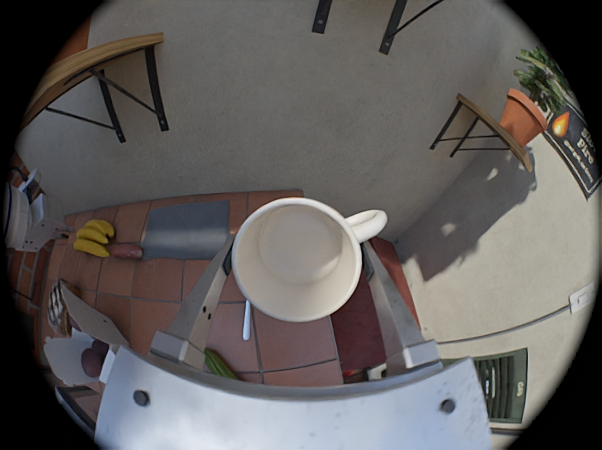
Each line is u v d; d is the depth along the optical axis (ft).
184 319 0.208
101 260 0.927
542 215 0.668
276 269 0.611
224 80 0.765
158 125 0.850
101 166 0.839
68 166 0.573
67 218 0.912
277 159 1.415
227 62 0.668
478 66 0.549
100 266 0.898
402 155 1.542
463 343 1.614
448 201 2.194
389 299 0.269
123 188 1.153
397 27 0.501
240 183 1.562
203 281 0.280
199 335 0.213
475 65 0.555
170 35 0.373
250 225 0.362
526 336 0.601
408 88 0.918
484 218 1.566
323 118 1.145
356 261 0.356
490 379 0.849
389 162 1.616
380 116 1.154
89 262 0.856
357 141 1.363
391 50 0.668
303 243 0.611
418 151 1.503
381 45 0.642
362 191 1.973
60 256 0.670
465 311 1.751
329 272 0.569
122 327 0.738
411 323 0.223
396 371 0.180
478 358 1.241
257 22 0.489
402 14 0.404
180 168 1.236
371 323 2.106
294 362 0.959
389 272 2.529
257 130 1.145
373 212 0.462
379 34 0.577
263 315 1.104
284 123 1.138
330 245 0.609
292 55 0.714
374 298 0.320
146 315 0.873
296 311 0.403
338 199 2.036
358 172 1.695
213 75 0.713
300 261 0.619
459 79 0.738
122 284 0.915
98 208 1.182
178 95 0.737
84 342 0.389
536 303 0.617
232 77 0.763
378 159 1.568
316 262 0.618
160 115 0.778
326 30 0.579
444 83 0.815
